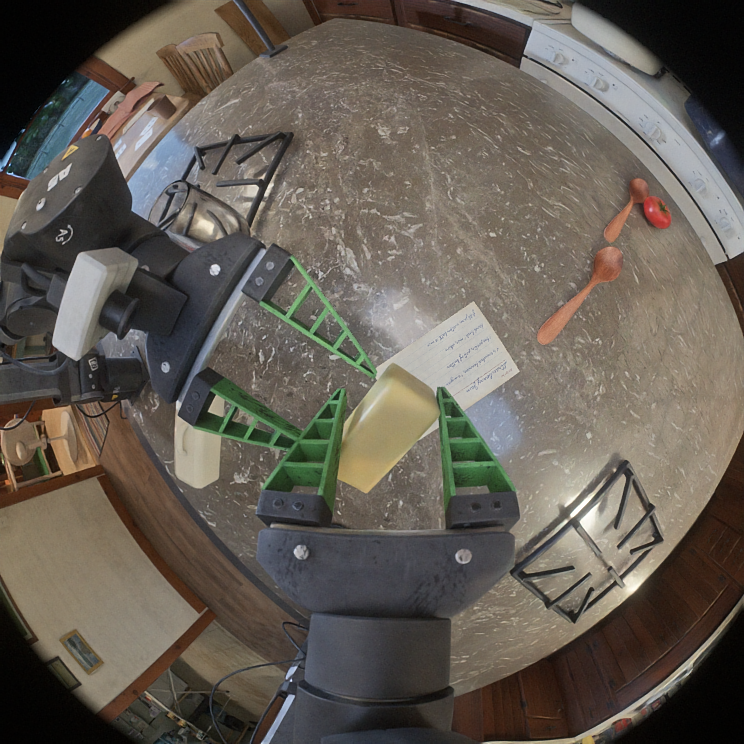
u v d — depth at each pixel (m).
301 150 0.365
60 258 0.068
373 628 0.066
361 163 0.352
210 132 0.395
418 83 0.321
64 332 0.058
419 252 0.349
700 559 0.607
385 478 0.374
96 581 0.925
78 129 0.476
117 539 1.341
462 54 0.294
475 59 0.291
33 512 0.761
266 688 1.575
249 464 0.408
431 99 0.322
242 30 0.627
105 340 0.467
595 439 0.322
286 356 0.387
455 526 0.106
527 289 0.329
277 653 1.454
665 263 0.274
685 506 0.281
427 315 0.353
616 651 0.673
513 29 0.241
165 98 0.407
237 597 1.445
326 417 0.164
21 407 1.095
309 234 0.371
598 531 0.324
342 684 0.052
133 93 0.492
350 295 0.367
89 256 0.055
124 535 1.424
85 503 1.277
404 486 0.371
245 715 1.856
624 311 0.302
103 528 1.292
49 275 0.069
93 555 1.054
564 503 0.334
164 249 0.116
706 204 0.225
